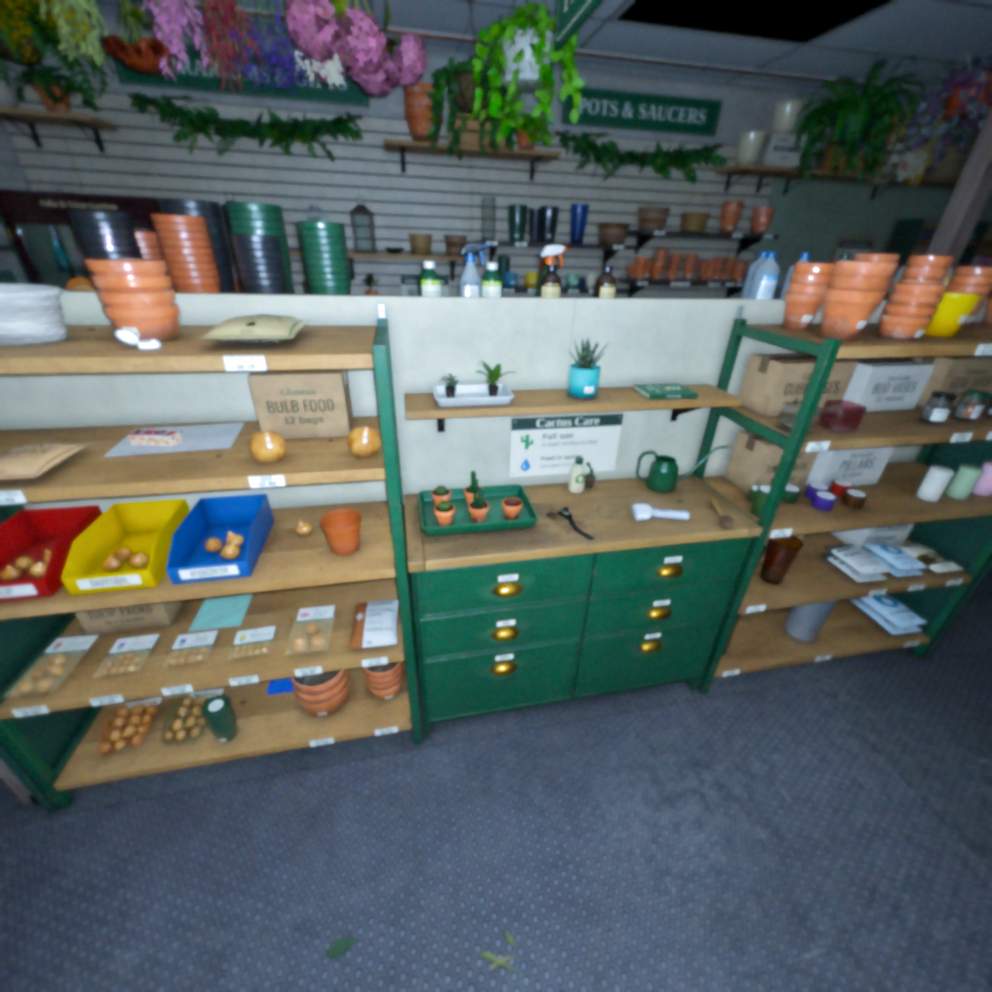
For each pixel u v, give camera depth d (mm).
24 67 2575
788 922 1336
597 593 1575
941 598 2138
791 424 1579
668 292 3892
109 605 1215
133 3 2428
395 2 2313
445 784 1641
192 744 1613
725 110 3350
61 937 1268
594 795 1623
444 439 1637
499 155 3057
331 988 1193
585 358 1469
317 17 1340
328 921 1307
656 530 1533
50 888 1360
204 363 982
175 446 1266
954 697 2033
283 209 3094
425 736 1797
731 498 1789
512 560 1412
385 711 1744
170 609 1611
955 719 1937
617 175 3392
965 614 2507
